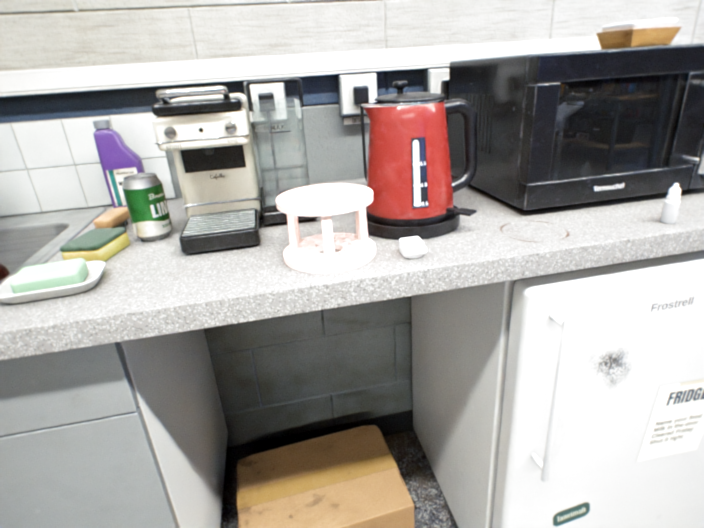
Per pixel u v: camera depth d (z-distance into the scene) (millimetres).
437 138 697
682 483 957
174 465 795
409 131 680
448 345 1053
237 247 744
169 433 792
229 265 674
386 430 1520
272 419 1409
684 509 999
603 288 701
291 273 633
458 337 983
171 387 844
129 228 881
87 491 690
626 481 911
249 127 797
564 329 663
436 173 710
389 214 730
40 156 988
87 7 912
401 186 707
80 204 1043
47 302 594
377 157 717
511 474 829
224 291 592
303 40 1018
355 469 1120
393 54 1037
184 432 891
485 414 896
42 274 601
